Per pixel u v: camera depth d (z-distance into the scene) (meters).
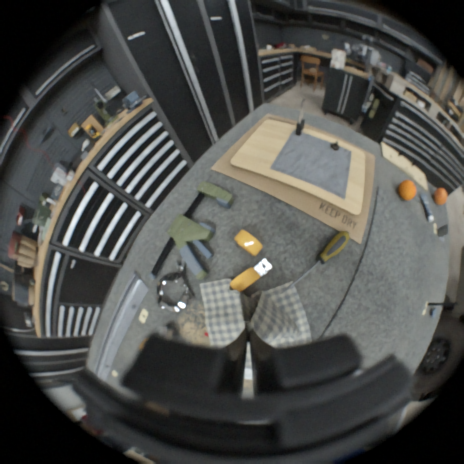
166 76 0.658
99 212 0.798
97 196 0.746
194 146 1.361
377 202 0.329
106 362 0.233
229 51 0.828
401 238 0.272
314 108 1.820
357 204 0.328
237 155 0.450
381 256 0.274
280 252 0.335
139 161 0.924
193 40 0.528
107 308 0.331
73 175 0.516
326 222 0.339
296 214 0.363
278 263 0.326
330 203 0.348
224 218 0.390
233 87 1.237
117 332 0.292
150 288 0.345
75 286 0.691
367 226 0.316
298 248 0.331
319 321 0.258
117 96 0.699
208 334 0.263
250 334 0.090
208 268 0.346
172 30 0.346
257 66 1.231
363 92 0.985
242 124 0.545
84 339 0.737
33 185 0.331
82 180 0.586
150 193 1.202
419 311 0.167
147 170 1.031
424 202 0.273
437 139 0.398
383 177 0.359
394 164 0.366
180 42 0.474
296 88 2.243
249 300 0.232
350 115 1.425
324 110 1.780
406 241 0.265
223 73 1.009
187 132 1.186
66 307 0.569
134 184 0.986
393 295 0.225
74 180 0.522
